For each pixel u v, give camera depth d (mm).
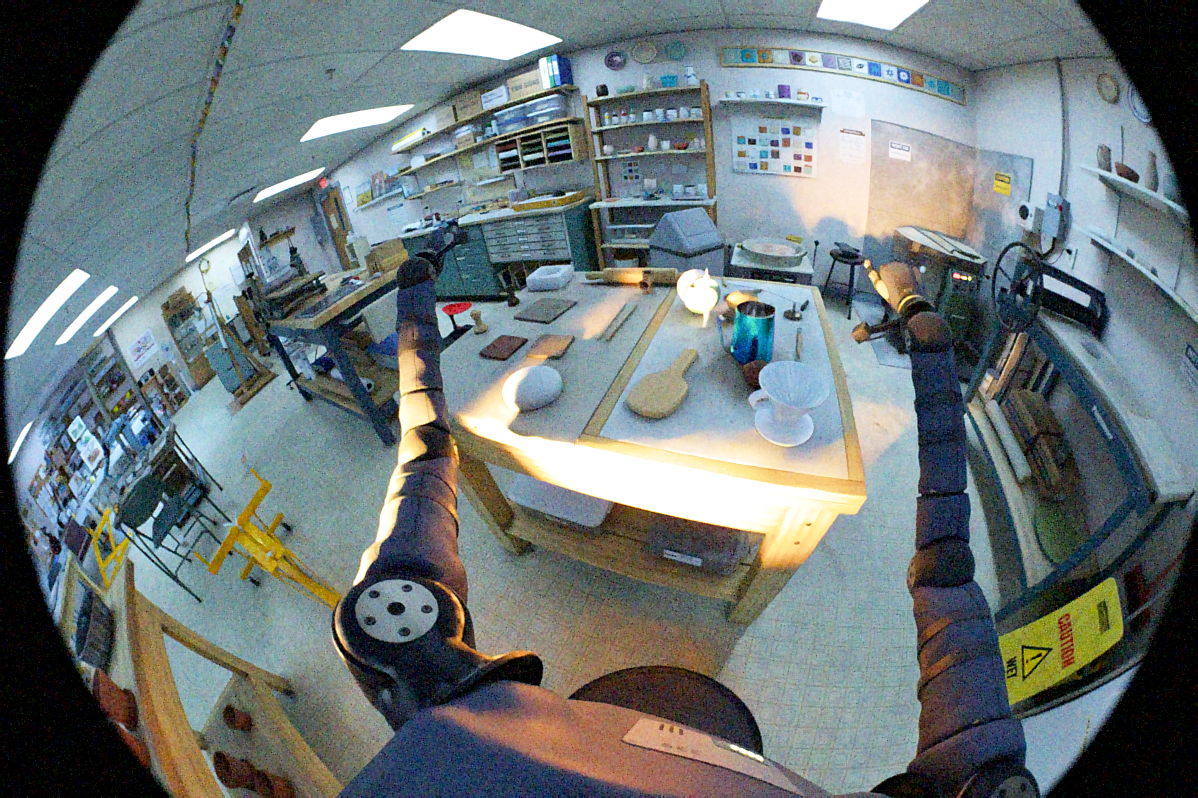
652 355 752
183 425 2551
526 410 655
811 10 1058
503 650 918
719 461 500
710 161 2225
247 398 2669
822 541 1077
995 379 1266
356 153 3538
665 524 908
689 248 1921
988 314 1503
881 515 1083
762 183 2371
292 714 521
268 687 496
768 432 521
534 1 1120
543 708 136
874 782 298
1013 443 810
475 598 1084
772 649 810
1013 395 932
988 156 1110
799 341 711
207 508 1374
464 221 2999
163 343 2549
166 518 753
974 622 137
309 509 1441
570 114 2549
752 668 776
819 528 495
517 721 116
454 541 310
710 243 1992
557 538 1065
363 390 1612
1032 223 800
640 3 1279
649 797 65
